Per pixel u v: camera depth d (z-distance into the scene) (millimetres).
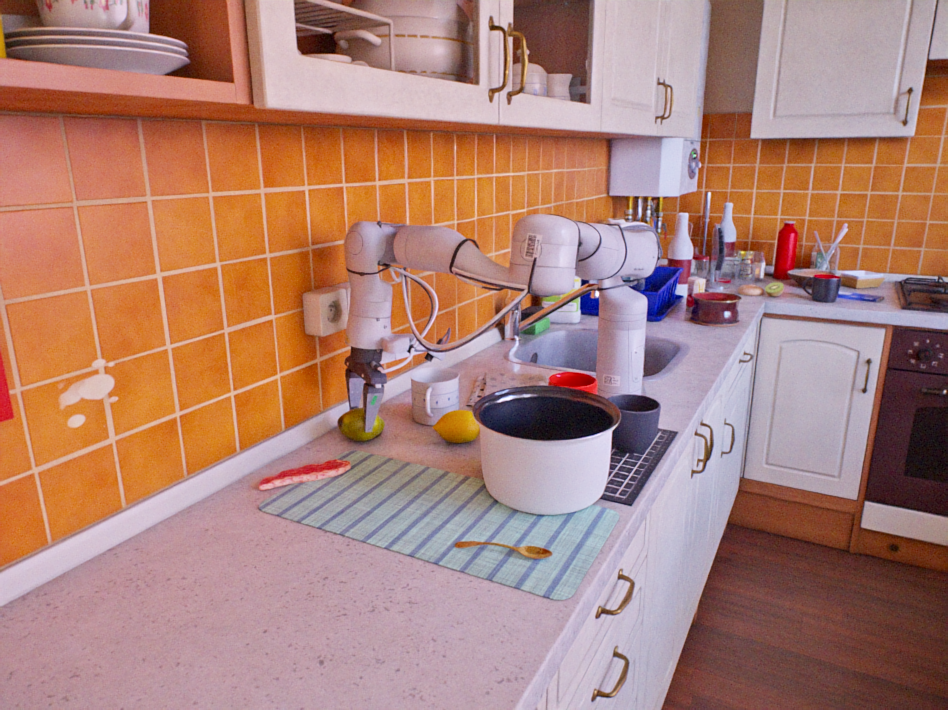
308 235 1159
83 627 731
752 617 2049
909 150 2482
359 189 1263
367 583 801
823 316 2214
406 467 1093
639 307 1309
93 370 850
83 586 800
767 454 2430
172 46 585
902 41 2176
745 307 2201
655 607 1296
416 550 864
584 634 868
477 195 1666
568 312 1994
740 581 2221
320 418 1235
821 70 2296
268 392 1122
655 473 1070
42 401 799
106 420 874
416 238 1038
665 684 1530
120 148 844
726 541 2449
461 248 1007
